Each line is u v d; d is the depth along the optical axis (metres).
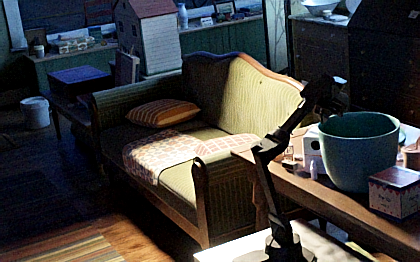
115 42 7.384
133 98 4.815
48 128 6.420
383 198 2.369
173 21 5.305
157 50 5.299
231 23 7.864
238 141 3.783
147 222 4.309
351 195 2.580
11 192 5.006
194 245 3.960
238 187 3.439
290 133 2.336
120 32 5.603
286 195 2.922
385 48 5.230
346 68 5.807
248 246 2.595
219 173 3.337
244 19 7.946
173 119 4.508
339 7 6.361
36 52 7.012
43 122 6.450
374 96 5.474
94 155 5.585
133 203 4.606
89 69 5.895
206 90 4.596
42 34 7.140
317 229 2.668
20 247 4.160
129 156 4.266
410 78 5.067
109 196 4.760
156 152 4.157
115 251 3.982
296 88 3.772
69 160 5.534
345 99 6.322
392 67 5.210
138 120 4.586
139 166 4.133
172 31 5.320
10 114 7.011
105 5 15.140
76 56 7.137
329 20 5.926
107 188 4.899
